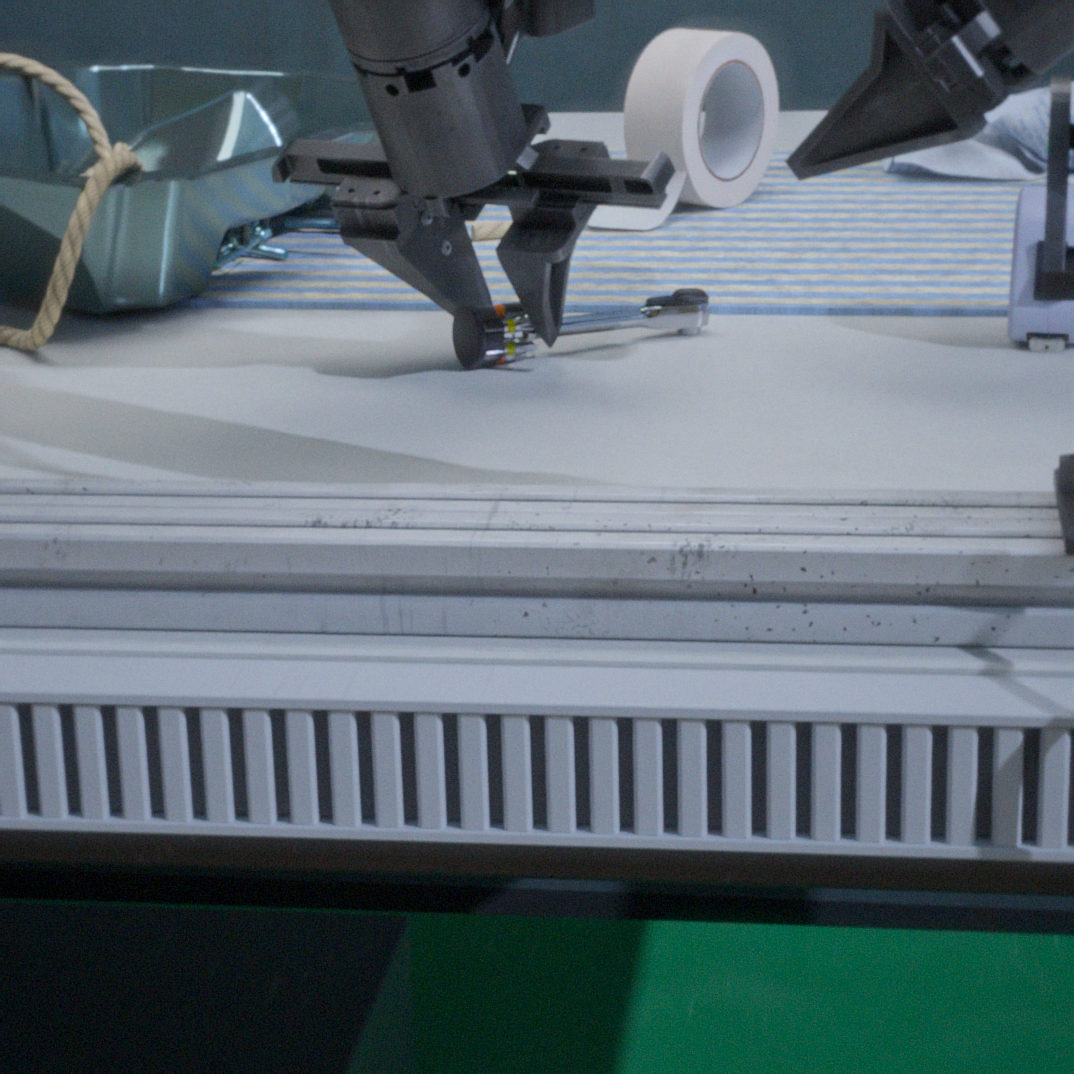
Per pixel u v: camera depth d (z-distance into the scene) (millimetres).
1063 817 736
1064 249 747
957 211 1379
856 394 1046
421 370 1102
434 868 810
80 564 798
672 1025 1725
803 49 1930
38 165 1406
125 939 1435
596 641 783
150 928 1447
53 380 1103
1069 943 1822
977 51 980
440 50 992
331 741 758
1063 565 757
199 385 1088
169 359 1133
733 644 777
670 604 777
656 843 753
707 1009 1745
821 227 1349
